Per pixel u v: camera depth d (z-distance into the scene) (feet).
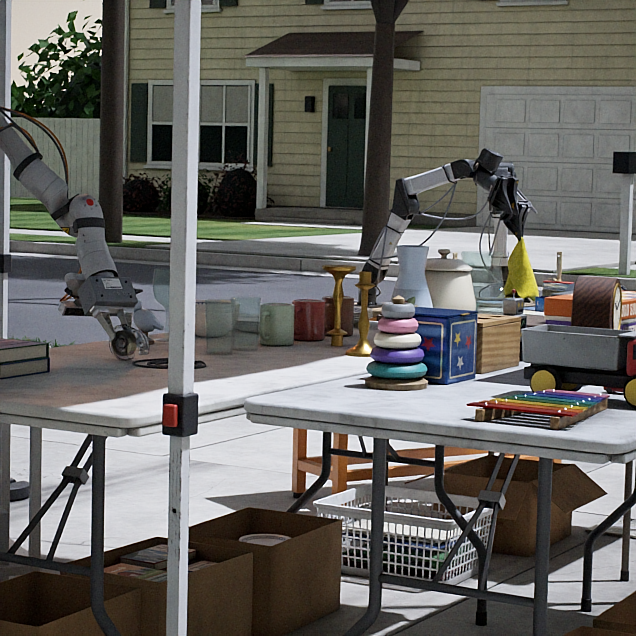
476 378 12.022
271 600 14.195
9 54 19.347
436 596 15.826
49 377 11.516
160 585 12.871
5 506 14.625
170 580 8.879
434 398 10.987
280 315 13.637
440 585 10.747
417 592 15.952
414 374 11.326
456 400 10.923
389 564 16.313
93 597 10.887
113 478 21.047
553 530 18.050
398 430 10.184
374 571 10.956
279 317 13.638
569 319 14.420
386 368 11.309
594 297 12.986
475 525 17.706
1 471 14.585
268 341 13.667
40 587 13.105
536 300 18.264
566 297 14.587
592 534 15.341
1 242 19.486
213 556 14.113
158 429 10.209
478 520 17.687
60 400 10.494
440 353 11.631
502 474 18.865
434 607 15.440
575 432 9.772
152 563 13.690
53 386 11.093
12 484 19.734
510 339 12.641
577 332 11.351
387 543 16.285
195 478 21.180
